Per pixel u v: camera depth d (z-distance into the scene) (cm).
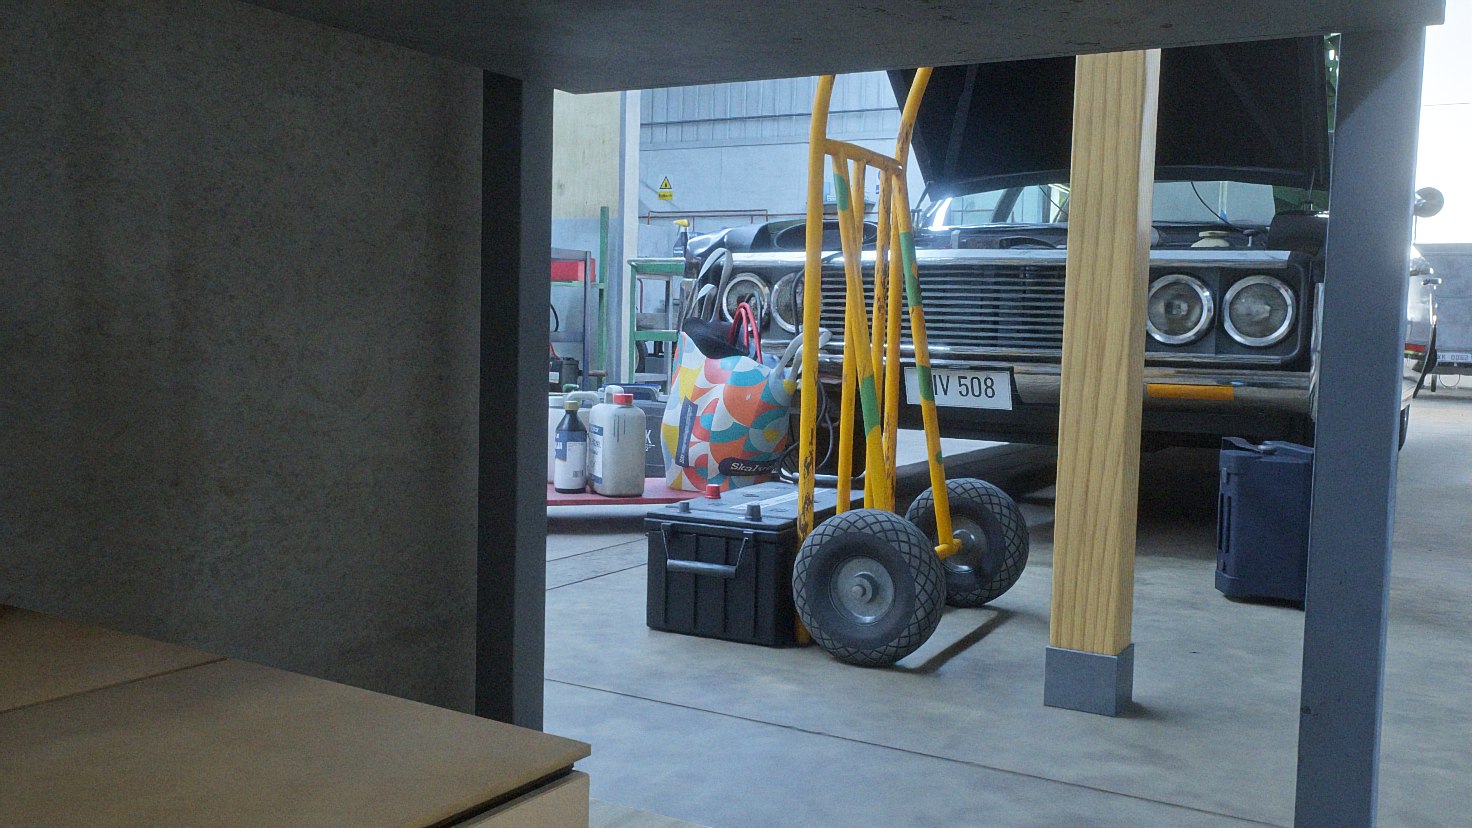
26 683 39.2
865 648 213.3
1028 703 197.0
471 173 106.8
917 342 254.3
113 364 79.9
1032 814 152.0
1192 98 442.7
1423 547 357.9
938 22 70.8
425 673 105.5
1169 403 334.0
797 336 345.6
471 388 108.3
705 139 1415.3
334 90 93.8
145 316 81.6
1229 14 67.6
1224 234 360.6
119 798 30.3
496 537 102.6
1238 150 452.6
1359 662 72.4
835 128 1338.3
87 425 78.7
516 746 34.5
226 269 86.6
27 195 74.7
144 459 82.2
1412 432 807.5
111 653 42.8
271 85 89.0
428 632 105.5
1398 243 70.4
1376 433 71.4
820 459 443.6
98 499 79.6
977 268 366.3
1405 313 72.5
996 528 258.2
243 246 87.7
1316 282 318.4
